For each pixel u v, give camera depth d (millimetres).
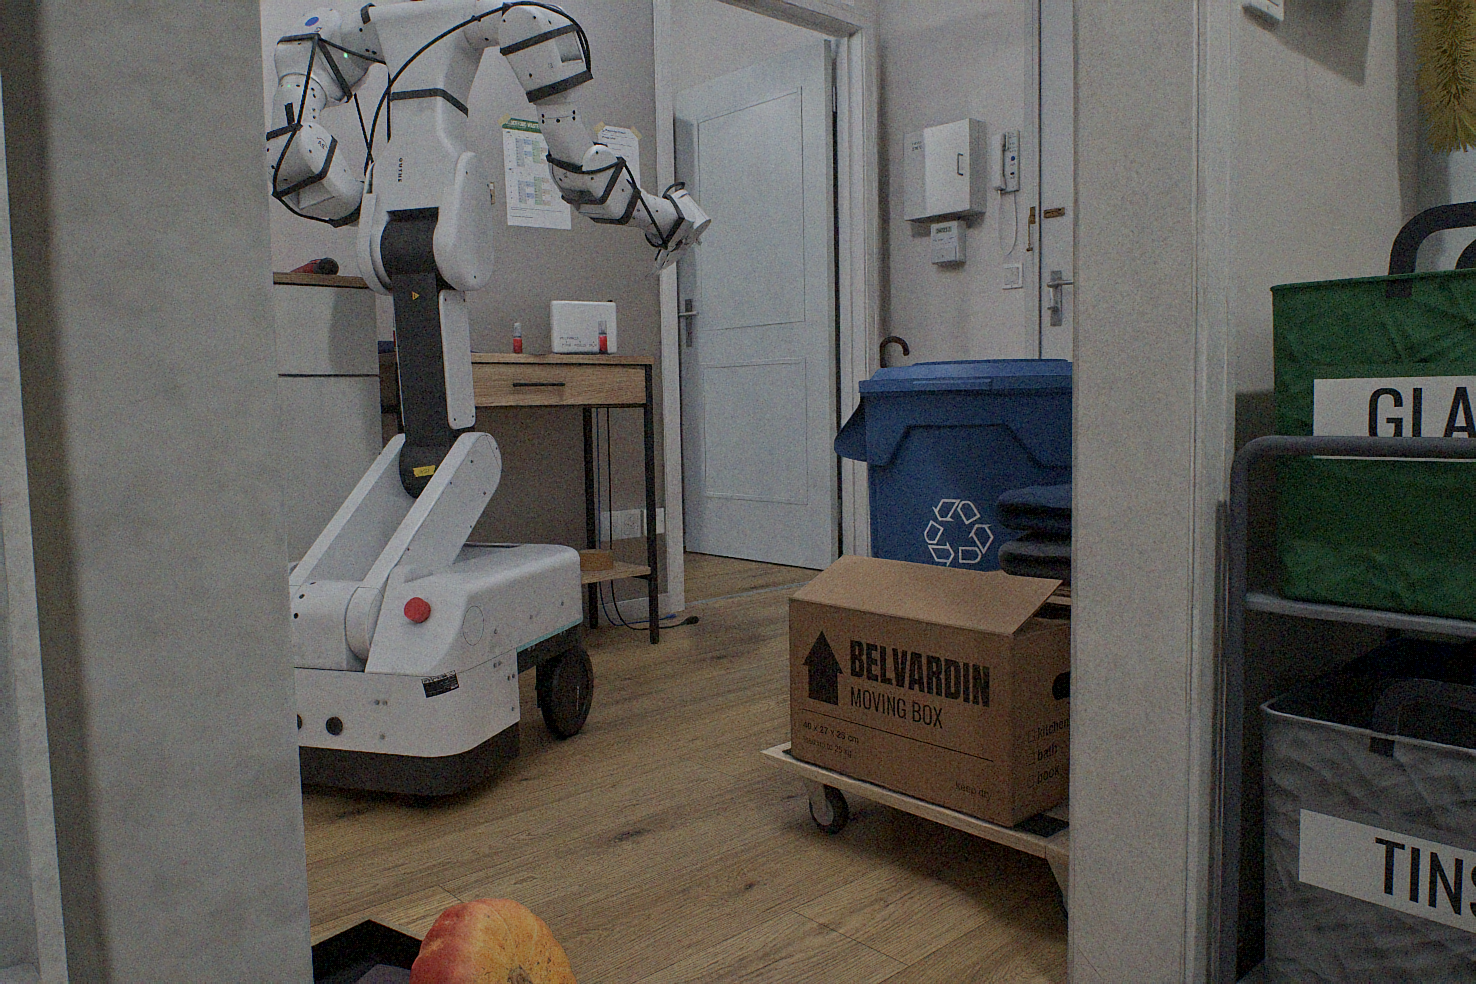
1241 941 1167
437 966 1002
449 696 1728
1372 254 1355
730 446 4569
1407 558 943
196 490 144
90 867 139
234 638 148
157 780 143
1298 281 1197
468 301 2936
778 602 3593
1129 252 1066
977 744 1393
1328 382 976
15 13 137
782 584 3945
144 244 138
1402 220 1428
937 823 1694
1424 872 946
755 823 1709
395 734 1738
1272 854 1050
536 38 1990
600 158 2138
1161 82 1029
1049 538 1704
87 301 134
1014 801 1364
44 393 138
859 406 2495
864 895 1452
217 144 144
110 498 137
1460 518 910
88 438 135
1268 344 1149
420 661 1726
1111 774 1120
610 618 3293
